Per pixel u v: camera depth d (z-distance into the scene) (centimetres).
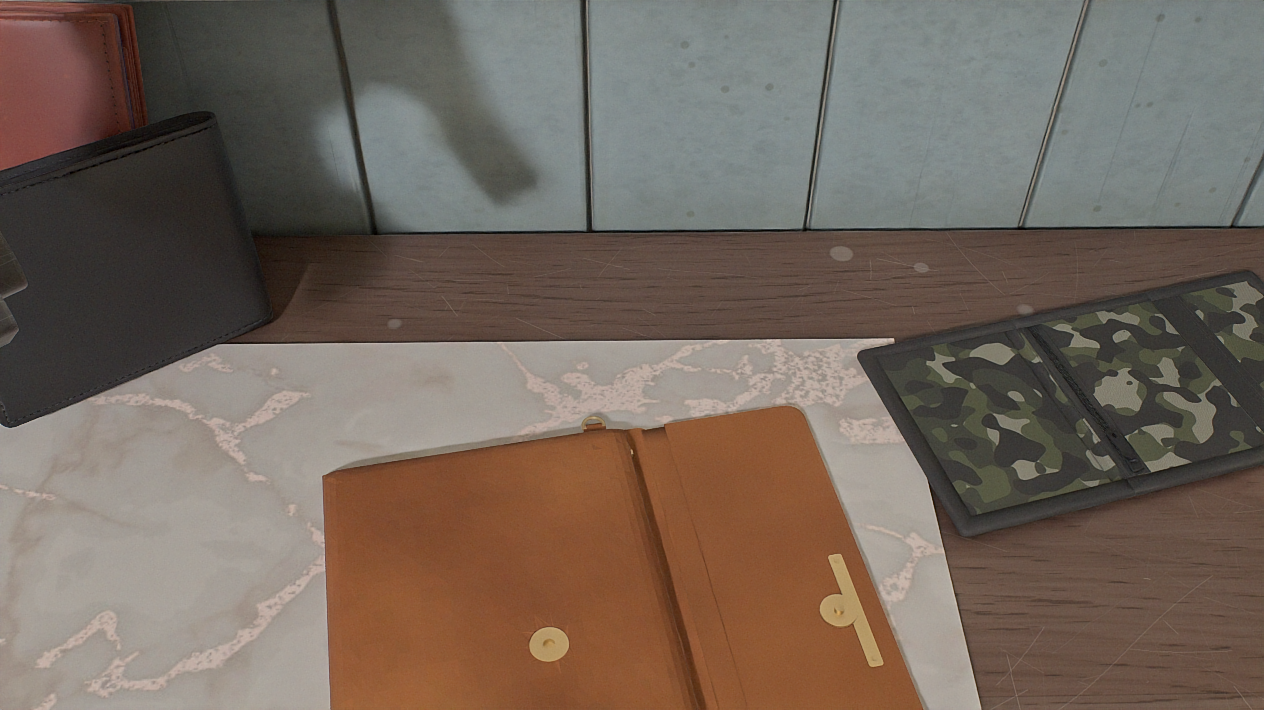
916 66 49.7
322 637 39.7
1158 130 52.2
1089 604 40.9
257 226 55.3
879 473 44.6
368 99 50.5
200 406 46.8
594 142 52.3
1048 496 43.4
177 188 45.2
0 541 42.3
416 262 53.1
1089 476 44.1
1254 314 50.2
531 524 41.1
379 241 54.1
